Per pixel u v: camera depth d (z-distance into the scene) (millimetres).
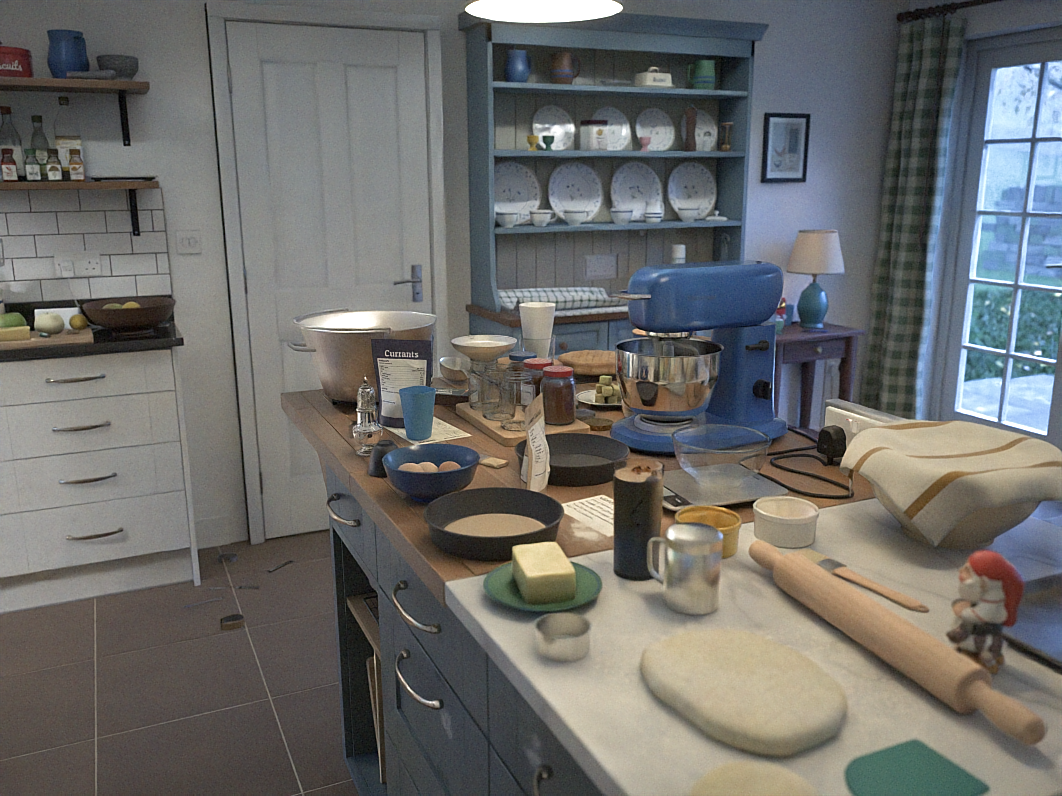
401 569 1484
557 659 996
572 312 3590
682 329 1705
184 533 3246
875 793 779
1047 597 1139
